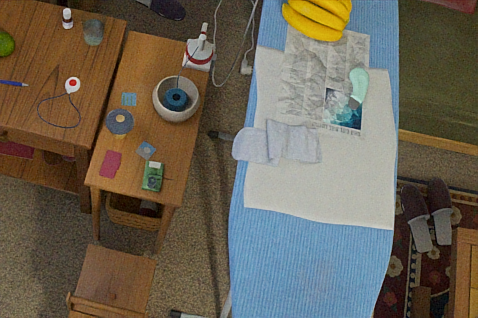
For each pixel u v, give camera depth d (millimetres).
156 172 1623
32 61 1779
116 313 1708
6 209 2149
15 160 2076
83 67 1771
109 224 2128
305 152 1307
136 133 1706
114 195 2093
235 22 2608
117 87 1784
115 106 1751
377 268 1173
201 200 2181
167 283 2016
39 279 2015
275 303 1139
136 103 1757
